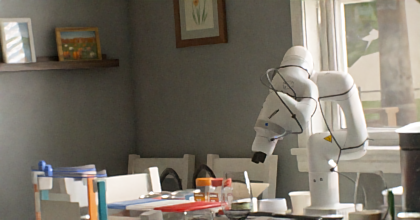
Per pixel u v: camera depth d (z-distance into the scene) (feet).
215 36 15.378
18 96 15.650
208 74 15.623
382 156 13.362
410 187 9.316
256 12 14.858
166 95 16.316
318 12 13.992
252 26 14.929
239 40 15.127
